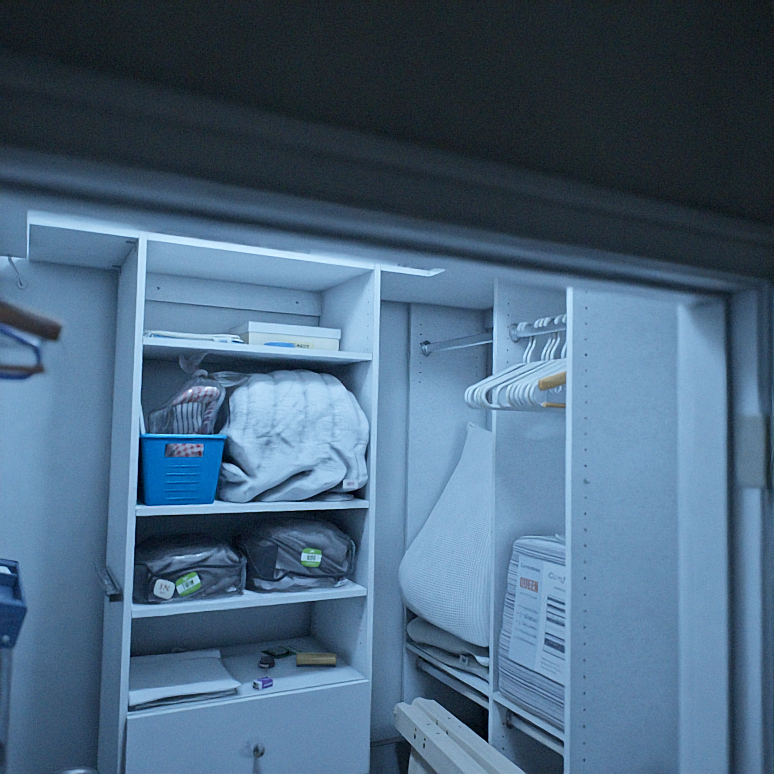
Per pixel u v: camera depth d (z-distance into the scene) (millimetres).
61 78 509
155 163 546
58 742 1844
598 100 767
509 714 1882
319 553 1783
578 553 1413
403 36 660
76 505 1888
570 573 1403
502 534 1904
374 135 641
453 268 756
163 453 1631
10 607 1195
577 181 749
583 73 759
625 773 1445
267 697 1680
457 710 2372
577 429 1426
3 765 1182
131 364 1631
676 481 1546
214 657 1865
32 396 1851
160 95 540
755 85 889
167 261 1836
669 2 824
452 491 2174
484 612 1922
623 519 1472
